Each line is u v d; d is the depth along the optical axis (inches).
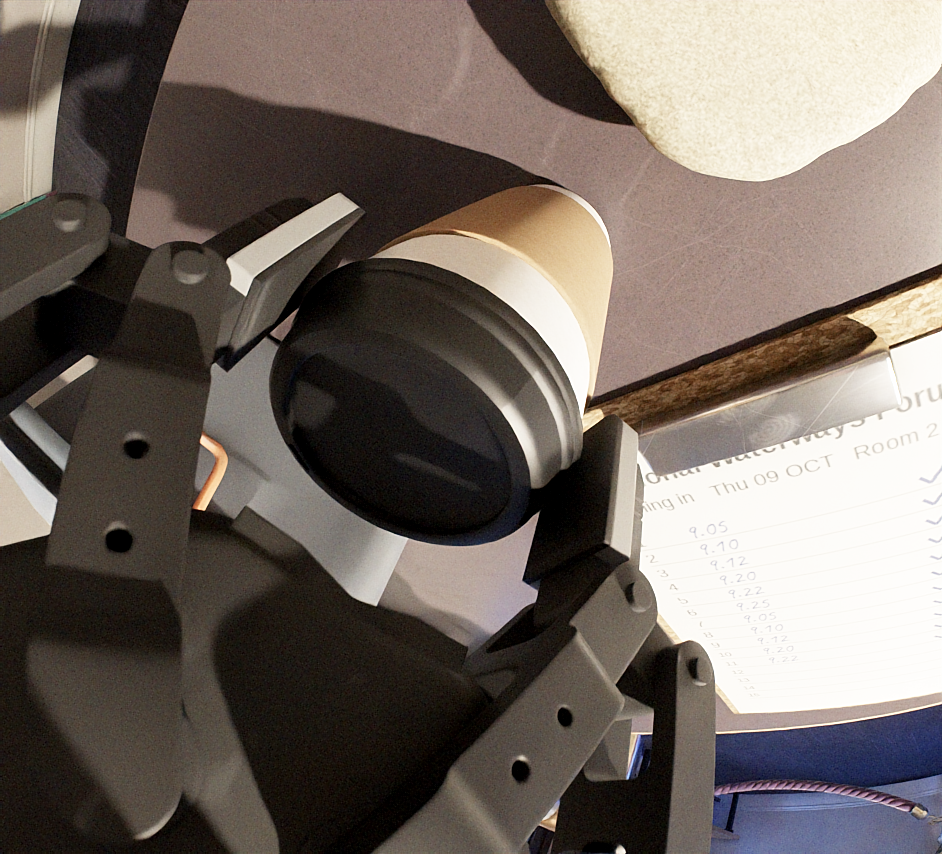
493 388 3.01
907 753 79.13
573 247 4.43
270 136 7.03
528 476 3.35
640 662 3.03
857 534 7.28
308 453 4.21
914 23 2.38
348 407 3.68
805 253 5.24
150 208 9.14
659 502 8.71
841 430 6.29
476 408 3.12
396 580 15.87
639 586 3.03
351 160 6.86
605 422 4.33
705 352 6.71
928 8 2.20
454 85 5.61
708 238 5.68
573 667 2.21
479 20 4.93
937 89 3.24
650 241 6.03
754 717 13.48
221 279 2.43
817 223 4.95
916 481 6.15
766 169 3.82
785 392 5.87
